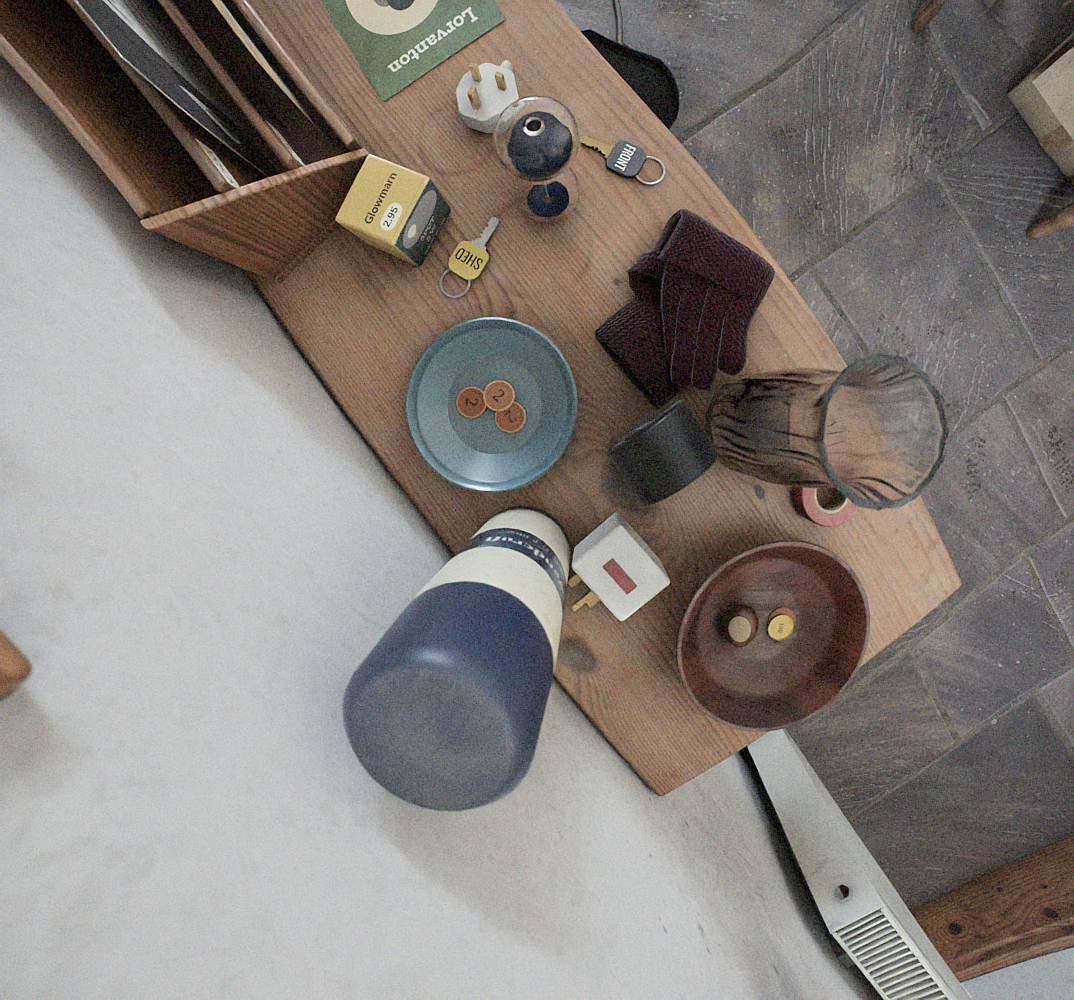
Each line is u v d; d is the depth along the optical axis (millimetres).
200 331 297
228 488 241
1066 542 1152
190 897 114
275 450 303
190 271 327
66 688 120
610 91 357
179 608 173
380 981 140
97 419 183
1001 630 1211
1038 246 1027
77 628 132
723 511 415
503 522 358
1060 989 1148
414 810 213
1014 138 989
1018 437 1117
